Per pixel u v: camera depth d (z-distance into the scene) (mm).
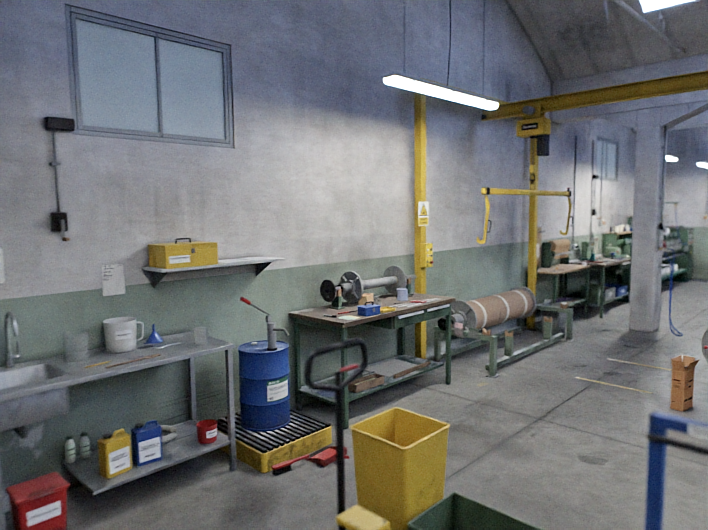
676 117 7083
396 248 5730
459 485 3441
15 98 3112
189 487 3460
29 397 2812
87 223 3441
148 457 3322
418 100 5597
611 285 9864
